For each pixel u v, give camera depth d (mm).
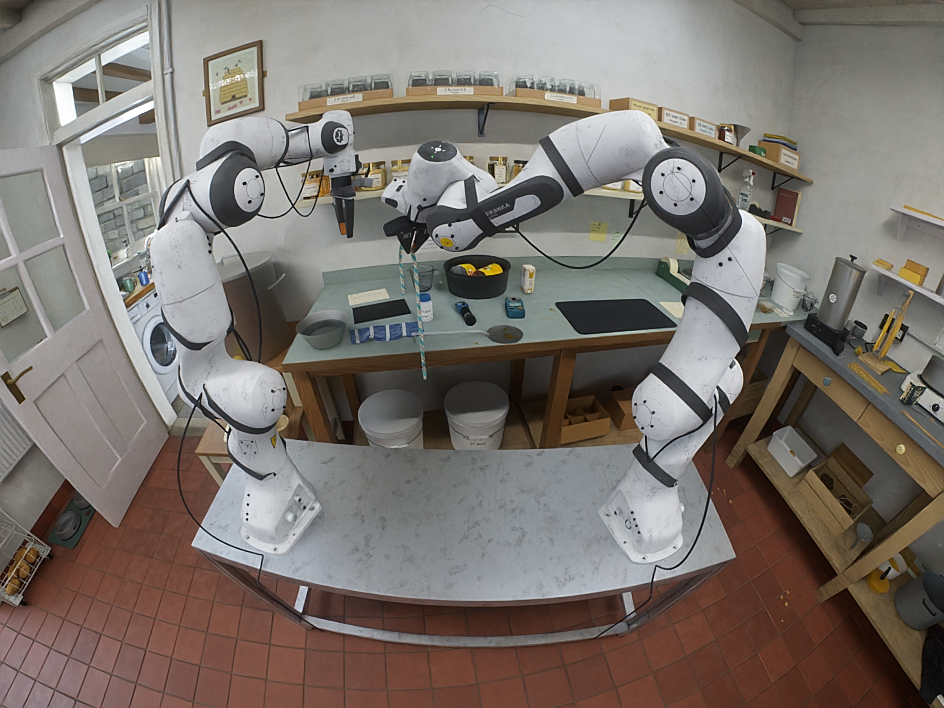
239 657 762
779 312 1214
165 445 1655
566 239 1477
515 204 489
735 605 885
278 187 1164
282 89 948
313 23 820
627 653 842
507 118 1162
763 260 332
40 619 505
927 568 485
